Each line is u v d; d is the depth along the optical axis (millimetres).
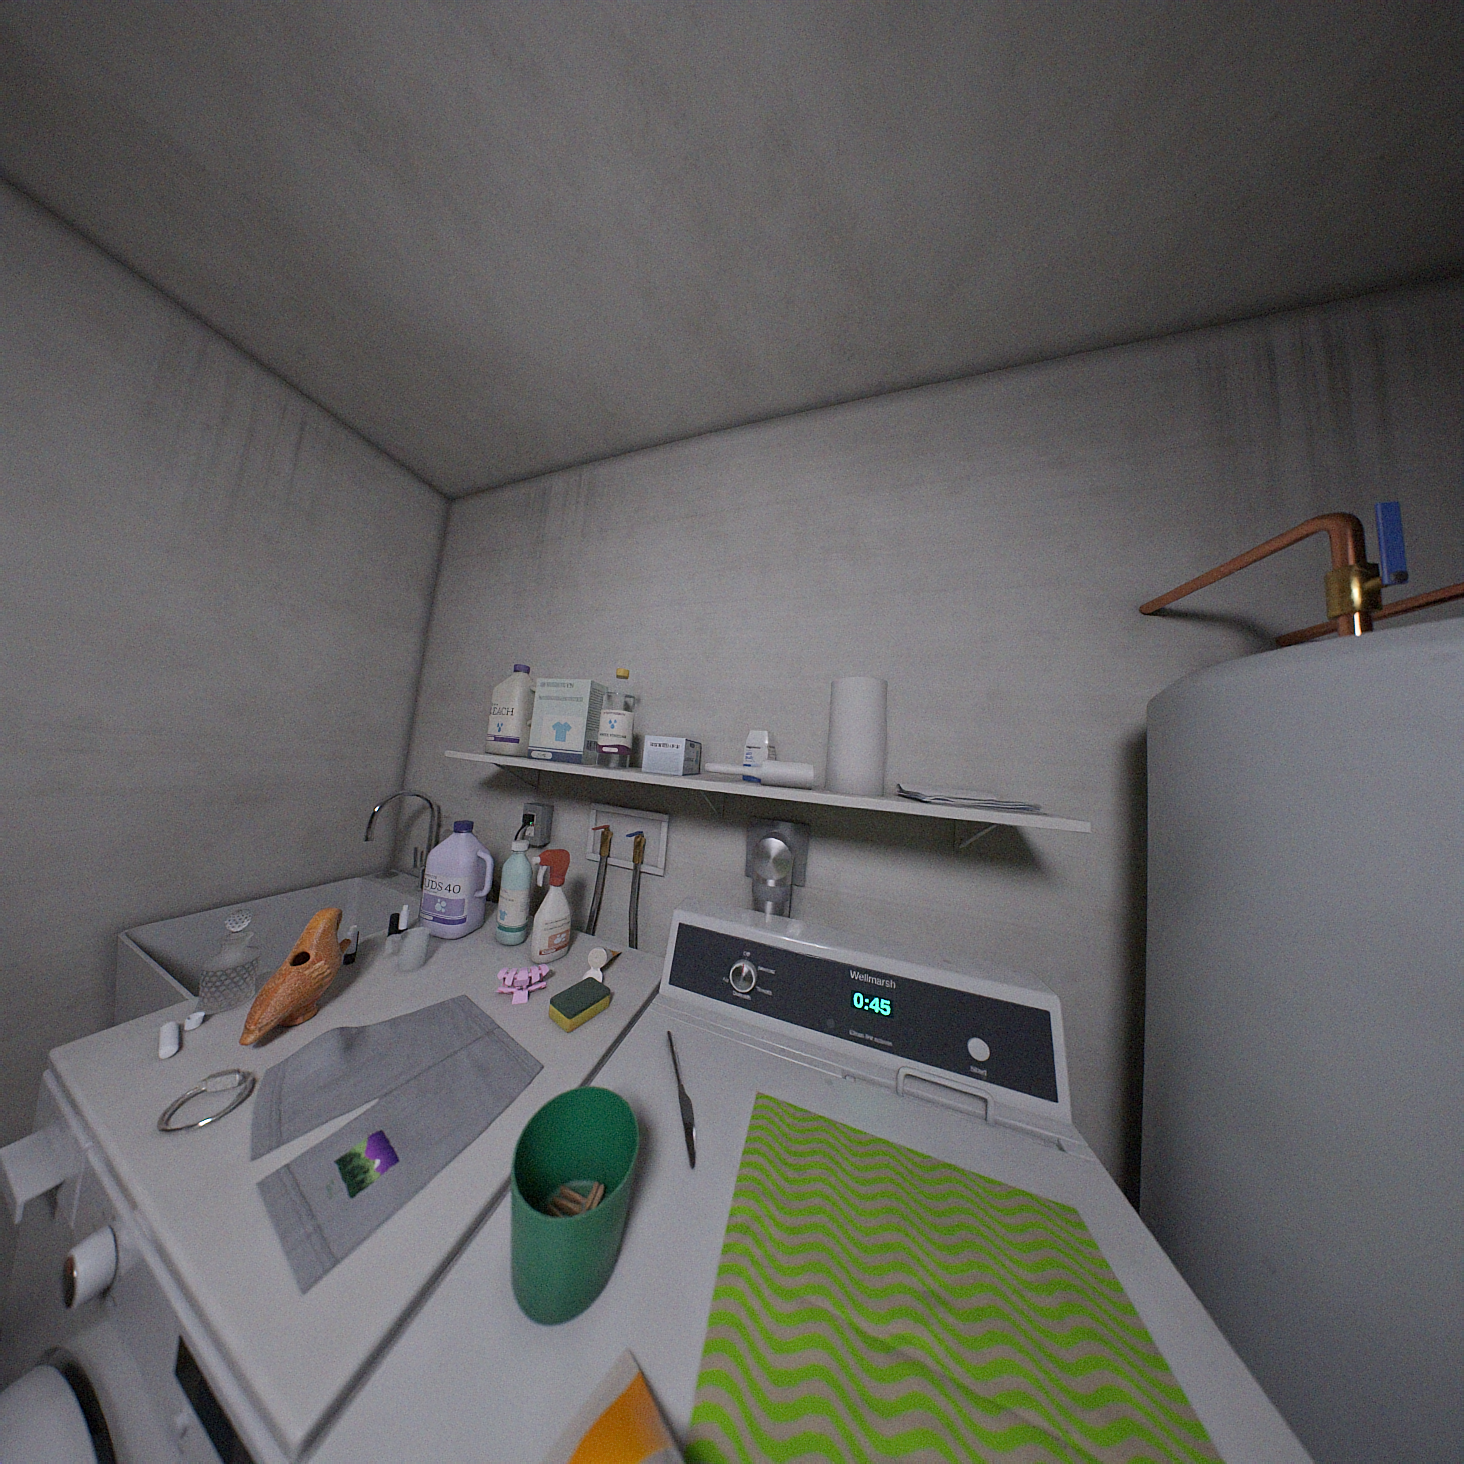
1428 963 269
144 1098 393
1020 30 422
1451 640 275
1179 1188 404
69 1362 350
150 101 520
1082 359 755
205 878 903
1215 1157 371
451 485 1371
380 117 528
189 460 836
